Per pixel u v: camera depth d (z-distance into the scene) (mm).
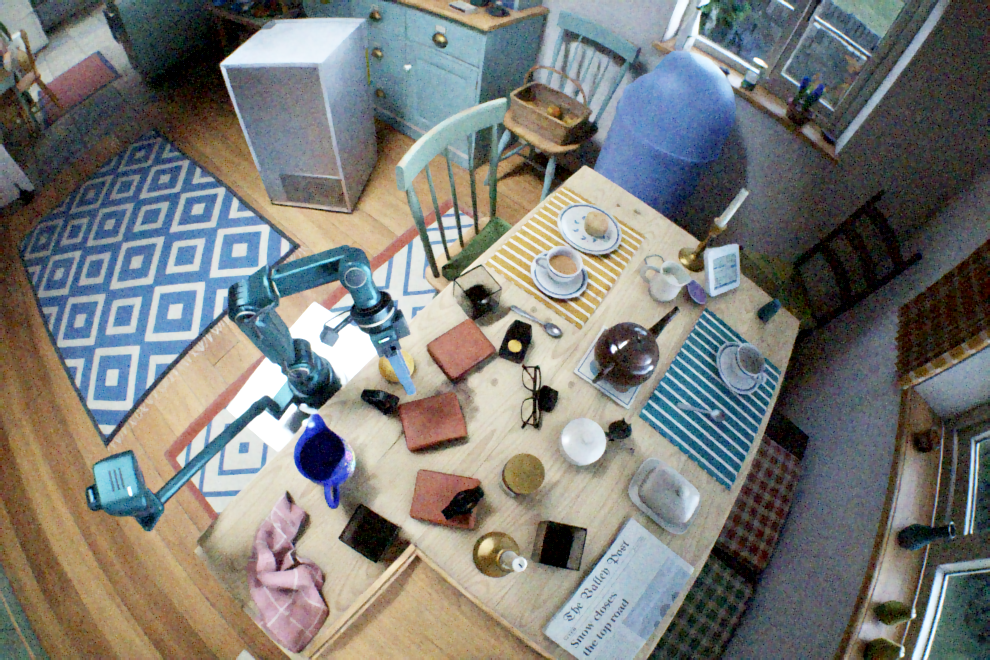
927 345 759
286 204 1961
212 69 2610
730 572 990
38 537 1034
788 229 1688
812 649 642
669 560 742
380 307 659
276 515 661
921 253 1113
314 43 1317
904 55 901
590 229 1069
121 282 1651
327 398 925
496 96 1897
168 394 1462
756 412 925
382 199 2072
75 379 1388
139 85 2491
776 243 1784
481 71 1667
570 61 1732
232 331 1638
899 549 648
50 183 1906
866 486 849
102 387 1405
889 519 683
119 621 998
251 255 1818
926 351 767
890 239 1165
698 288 1048
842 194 1381
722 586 963
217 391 1509
